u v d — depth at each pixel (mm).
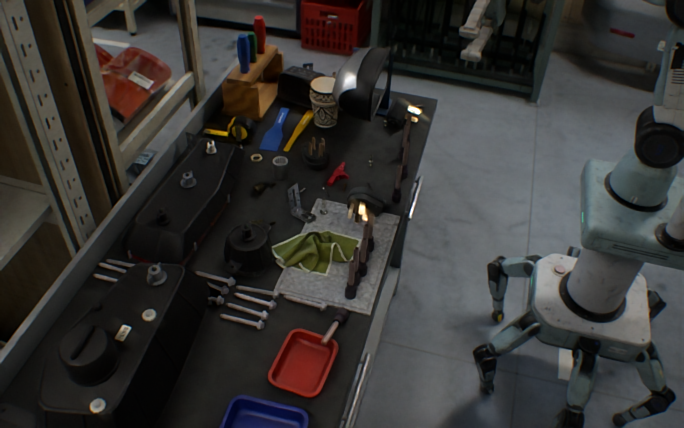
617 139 3074
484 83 3321
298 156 1525
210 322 1146
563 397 1972
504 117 3180
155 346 948
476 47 1184
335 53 3625
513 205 2672
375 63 1410
